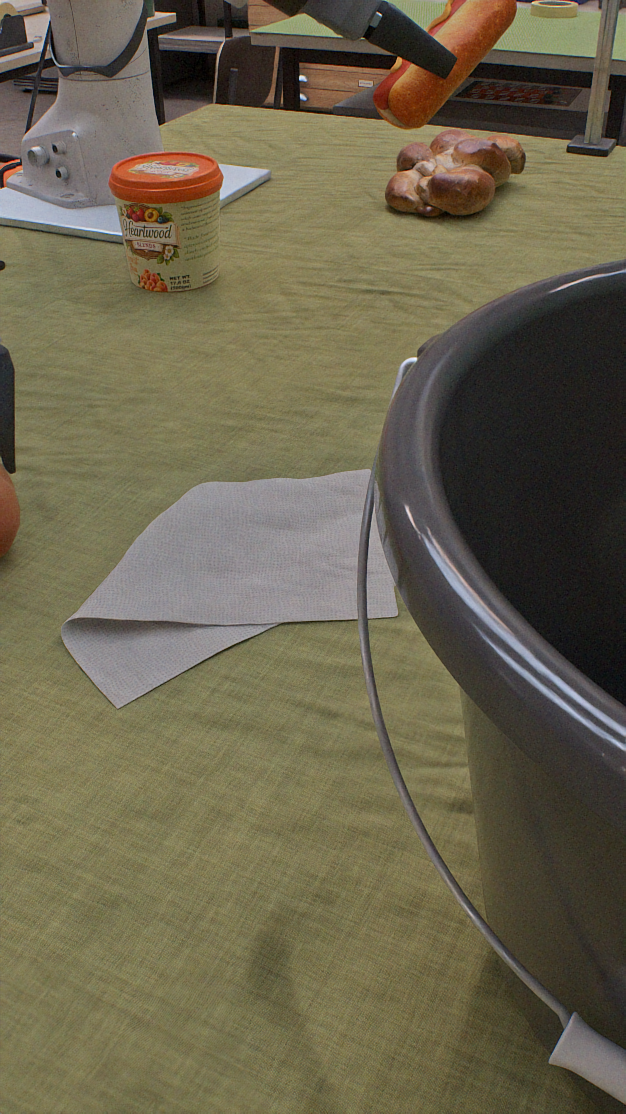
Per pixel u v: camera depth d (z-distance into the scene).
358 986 0.408
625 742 0.192
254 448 0.756
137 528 0.674
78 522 0.681
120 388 0.839
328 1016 0.398
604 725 0.196
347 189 1.274
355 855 0.461
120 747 0.517
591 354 0.396
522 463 0.390
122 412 0.805
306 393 0.826
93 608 0.581
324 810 0.482
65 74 1.134
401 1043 0.389
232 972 0.414
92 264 1.074
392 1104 0.369
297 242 1.117
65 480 0.724
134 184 0.938
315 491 0.678
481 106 2.470
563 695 0.203
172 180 0.933
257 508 0.655
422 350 0.342
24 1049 0.388
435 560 0.240
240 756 0.511
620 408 0.416
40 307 0.982
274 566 0.632
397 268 1.049
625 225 1.153
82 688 0.552
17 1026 0.396
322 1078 0.378
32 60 2.873
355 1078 0.378
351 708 0.537
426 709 0.535
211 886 0.448
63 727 0.528
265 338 0.913
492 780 0.299
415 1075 0.378
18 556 0.651
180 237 0.969
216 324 0.940
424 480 0.268
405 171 1.194
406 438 0.285
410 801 0.325
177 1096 0.373
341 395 0.822
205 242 0.988
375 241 1.116
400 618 0.595
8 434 0.618
